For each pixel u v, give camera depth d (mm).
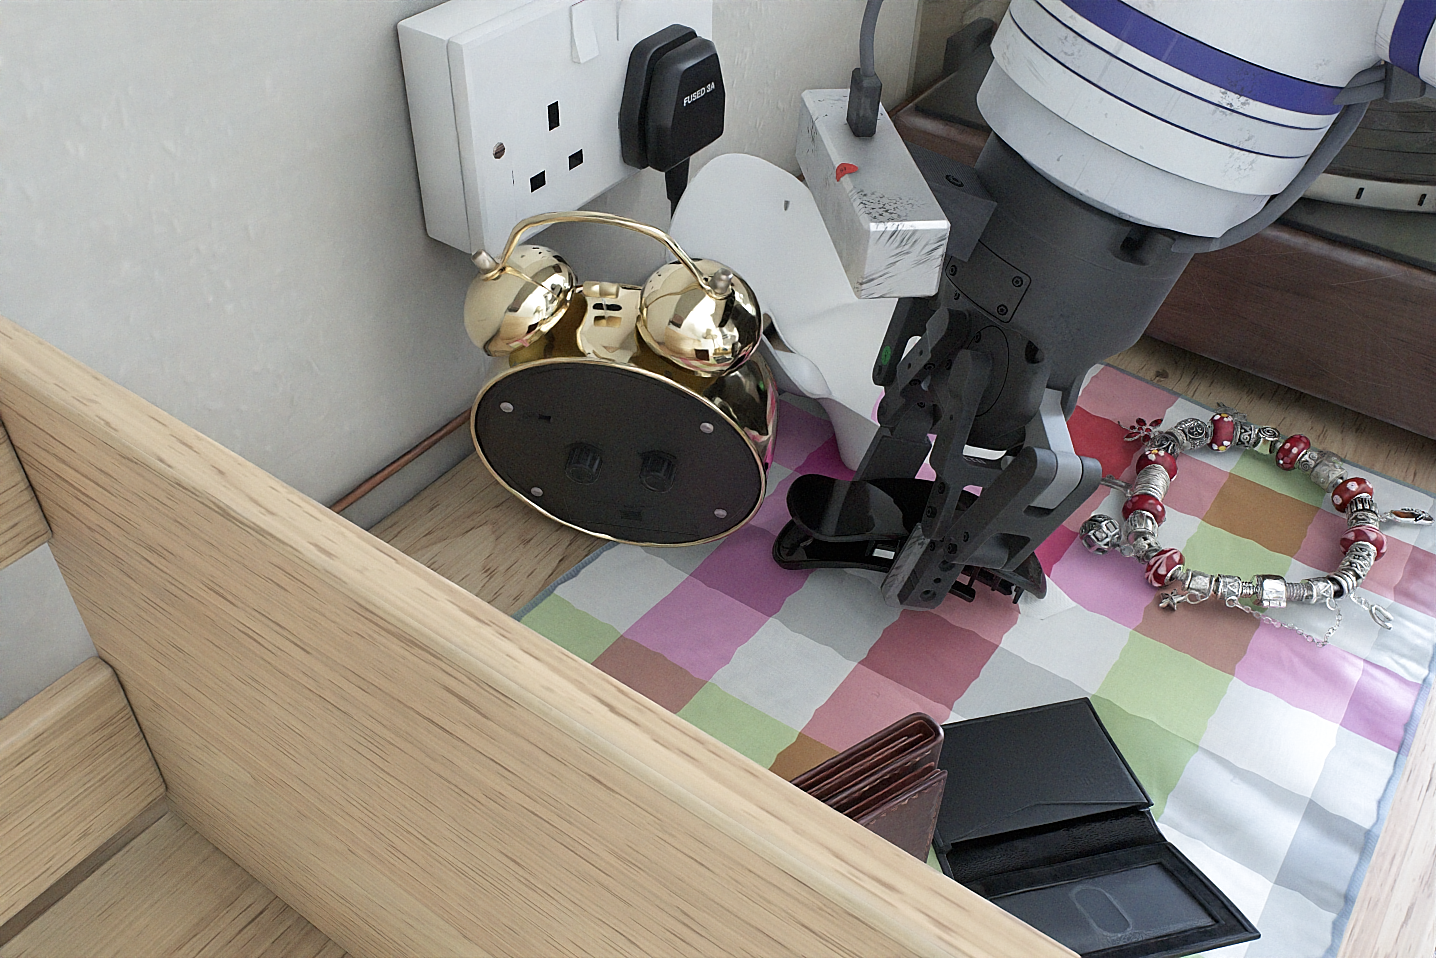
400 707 246
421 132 452
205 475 249
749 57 628
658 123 492
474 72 424
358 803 292
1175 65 331
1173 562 496
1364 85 341
